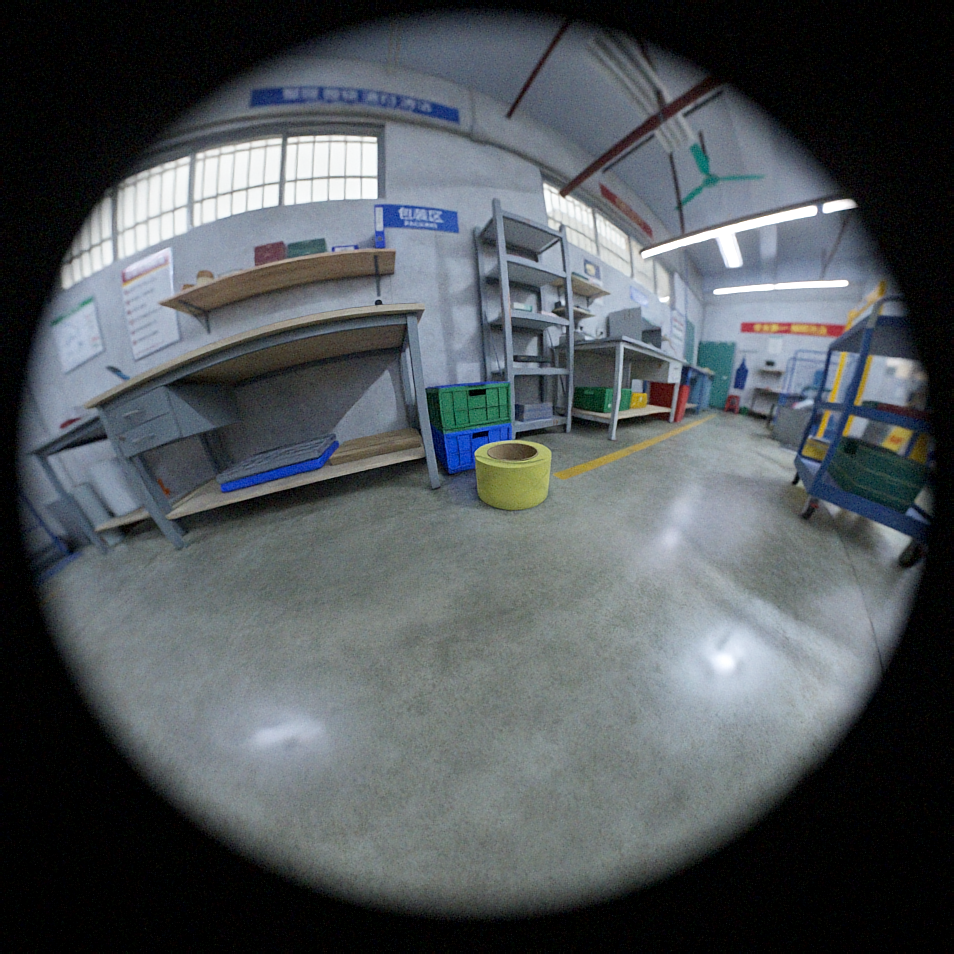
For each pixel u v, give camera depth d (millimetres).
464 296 1264
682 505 612
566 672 253
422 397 765
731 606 240
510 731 178
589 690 214
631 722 148
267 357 647
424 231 955
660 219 1558
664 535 504
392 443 933
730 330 2589
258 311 754
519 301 1429
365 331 737
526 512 723
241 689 158
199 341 615
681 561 401
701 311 2964
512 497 715
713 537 432
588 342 1316
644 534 529
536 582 452
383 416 1374
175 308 393
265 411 999
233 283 517
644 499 695
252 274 538
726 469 795
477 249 1100
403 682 253
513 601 411
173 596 260
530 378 1743
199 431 479
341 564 523
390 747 151
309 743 126
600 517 643
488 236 1061
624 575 418
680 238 1056
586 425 1893
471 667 283
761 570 268
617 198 1229
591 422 2011
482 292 1255
